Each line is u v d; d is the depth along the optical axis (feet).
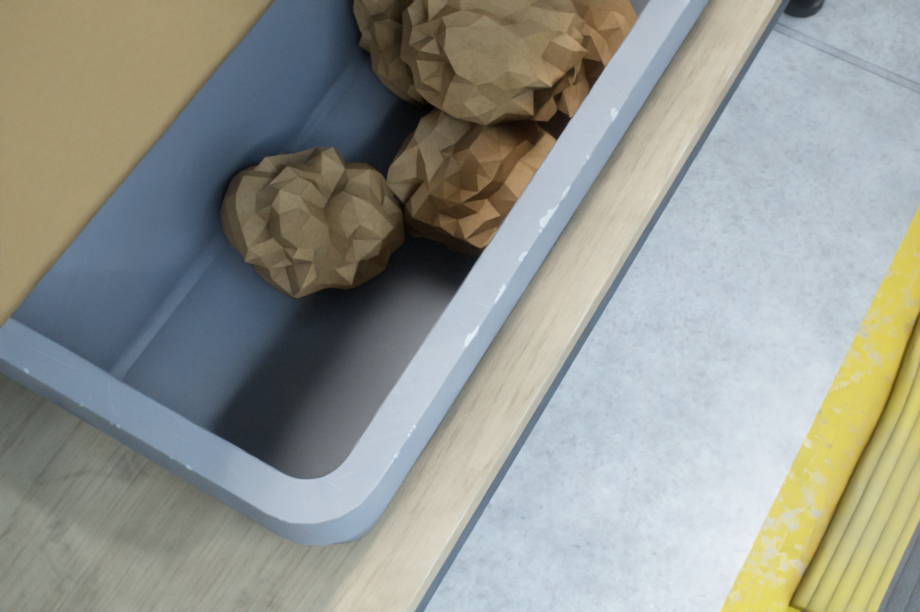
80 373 1.772
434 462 2.300
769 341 3.102
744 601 2.809
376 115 2.630
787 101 3.431
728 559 2.853
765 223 3.255
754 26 2.762
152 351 2.381
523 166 2.301
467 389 2.366
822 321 3.127
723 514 2.901
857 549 2.815
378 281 2.452
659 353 3.085
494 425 2.334
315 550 2.225
